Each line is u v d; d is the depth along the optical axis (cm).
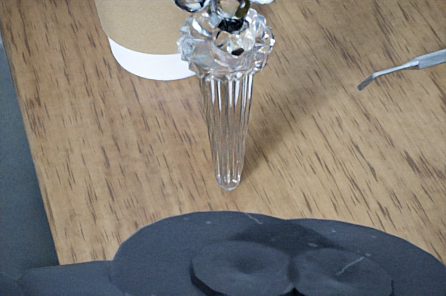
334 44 43.4
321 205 37.2
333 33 43.9
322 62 42.6
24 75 42.4
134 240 7.5
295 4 45.4
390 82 41.7
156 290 7.0
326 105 40.8
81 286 7.0
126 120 40.4
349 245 7.7
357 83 41.7
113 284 7.0
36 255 61.3
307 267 7.3
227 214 7.9
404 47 43.2
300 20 44.6
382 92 41.3
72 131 40.1
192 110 40.8
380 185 37.8
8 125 54.6
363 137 39.5
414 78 41.9
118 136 39.8
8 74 52.6
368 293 7.1
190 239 7.6
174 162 38.8
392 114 40.4
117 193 37.7
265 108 40.8
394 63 42.5
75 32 44.3
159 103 41.1
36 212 59.1
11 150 55.8
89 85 41.9
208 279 7.1
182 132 39.9
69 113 40.8
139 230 7.6
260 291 7.0
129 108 40.9
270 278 7.2
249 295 7.0
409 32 43.9
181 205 37.3
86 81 42.1
